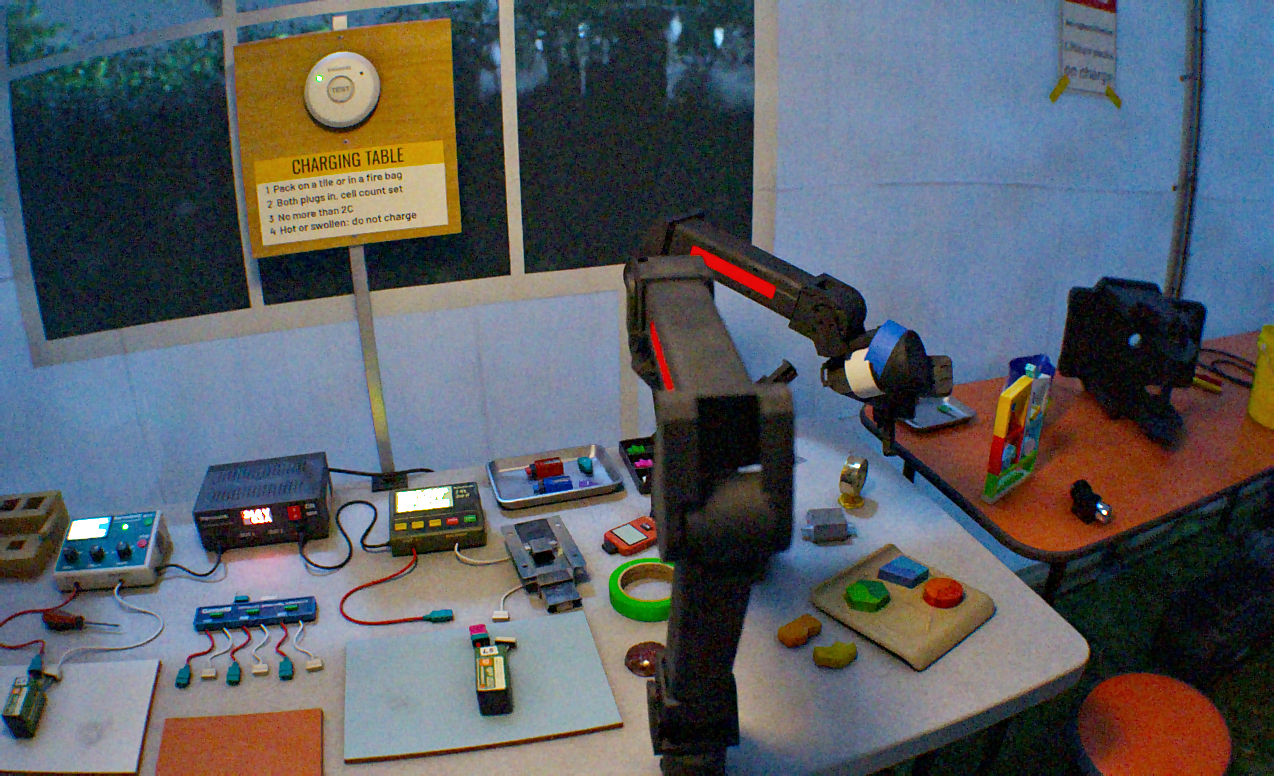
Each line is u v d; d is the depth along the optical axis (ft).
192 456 4.083
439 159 3.636
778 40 4.149
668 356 1.854
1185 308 4.659
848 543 3.622
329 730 2.535
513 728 2.570
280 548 3.594
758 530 1.666
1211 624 5.147
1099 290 4.813
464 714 2.625
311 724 2.518
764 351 4.880
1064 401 4.985
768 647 2.988
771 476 1.654
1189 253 5.609
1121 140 5.100
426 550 3.581
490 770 2.418
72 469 3.867
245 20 3.349
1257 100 5.463
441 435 4.489
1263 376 4.420
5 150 3.118
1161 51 4.921
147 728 2.405
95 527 3.335
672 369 1.802
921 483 5.687
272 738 2.430
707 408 1.655
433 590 3.344
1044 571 6.638
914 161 4.692
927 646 2.832
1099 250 5.410
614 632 3.100
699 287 2.165
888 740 2.482
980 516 3.784
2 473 3.718
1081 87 4.793
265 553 3.547
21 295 3.426
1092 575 6.859
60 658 2.668
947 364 2.993
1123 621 6.186
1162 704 3.442
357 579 3.396
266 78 3.244
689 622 1.887
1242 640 5.054
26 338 3.517
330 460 4.346
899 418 3.226
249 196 3.425
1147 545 7.130
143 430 3.935
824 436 4.635
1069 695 5.459
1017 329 5.426
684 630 1.915
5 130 3.079
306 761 2.351
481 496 4.081
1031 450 3.979
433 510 3.702
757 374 4.927
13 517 3.299
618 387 4.699
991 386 5.248
